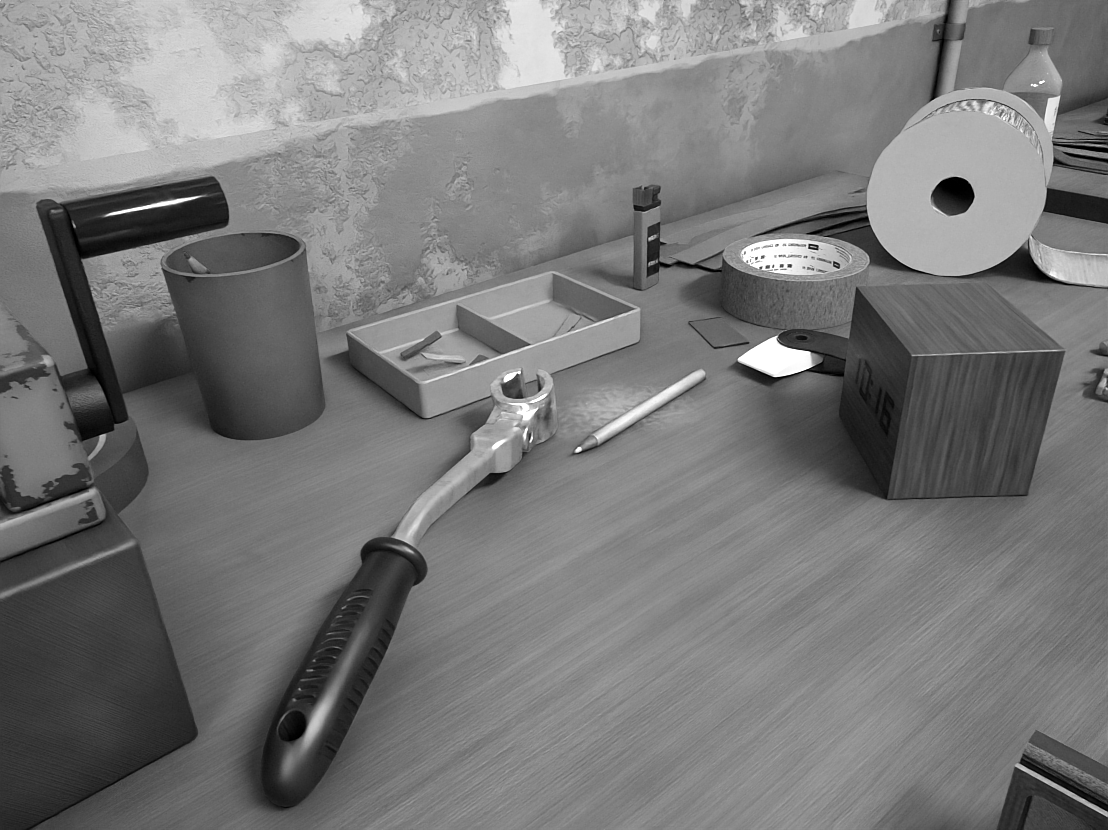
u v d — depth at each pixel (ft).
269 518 1.491
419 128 2.175
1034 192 2.159
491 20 2.198
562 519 1.463
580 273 2.443
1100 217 3.123
